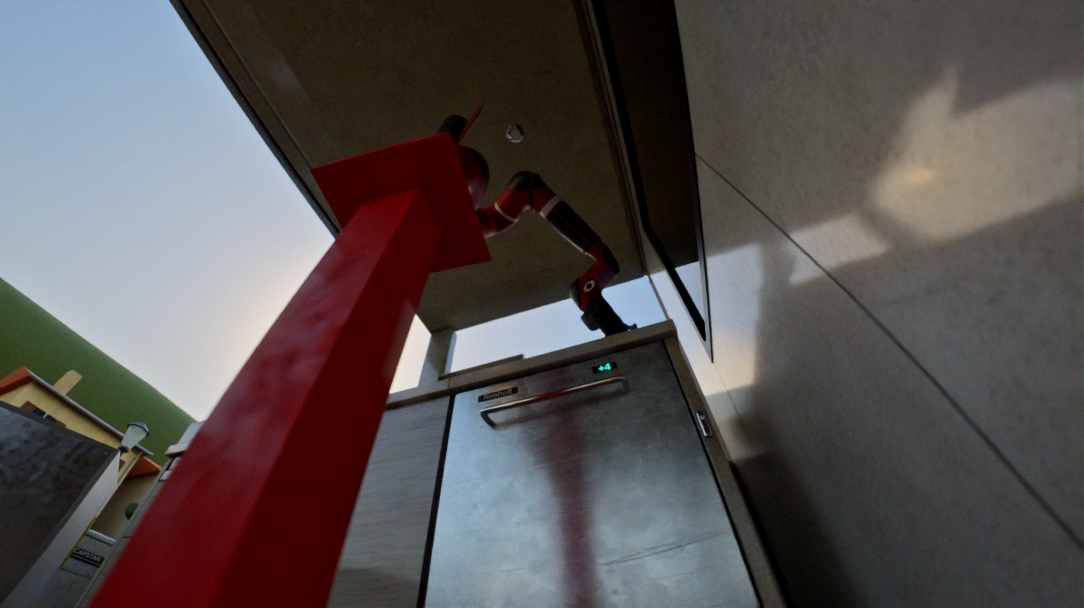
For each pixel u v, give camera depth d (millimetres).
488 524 714
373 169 592
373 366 379
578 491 708
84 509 1088
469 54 1563
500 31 1515
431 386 1039
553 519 683
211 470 240
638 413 792
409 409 1024
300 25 1447
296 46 1495
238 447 252
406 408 1031
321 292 403
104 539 1619
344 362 333
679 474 669
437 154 583
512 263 2234
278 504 230
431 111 1700
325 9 1421
